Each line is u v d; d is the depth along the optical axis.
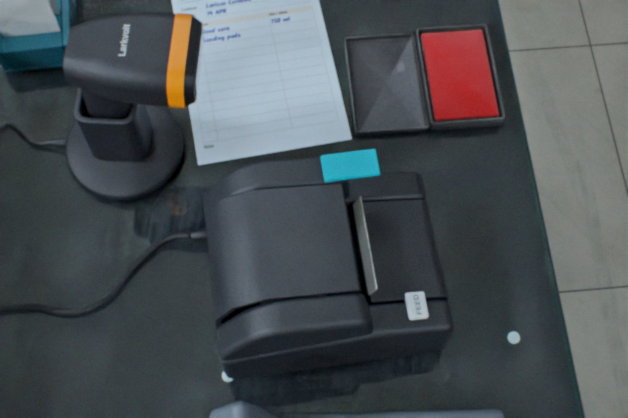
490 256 0.843
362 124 0.883
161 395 0.784
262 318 0.677
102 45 0.701
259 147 0.872
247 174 0.724
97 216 0.851
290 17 0.935
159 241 0.821
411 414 0.734
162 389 0.786
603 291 1.914
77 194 0.860
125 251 0.837
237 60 0.912
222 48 0.917
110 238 0.842
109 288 0.822
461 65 0.900
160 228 0.847
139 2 0.952
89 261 0.832
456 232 0.852
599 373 1.841
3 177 0.865
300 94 0.897
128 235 0.844
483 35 0.927
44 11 0.852
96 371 0.791
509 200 0.867
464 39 0.913
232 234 0.708
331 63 0.913
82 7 0.948
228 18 0.932
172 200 0.859
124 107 0.773
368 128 0.881
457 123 0.874
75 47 0.707
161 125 0.861
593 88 2.119
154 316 0.812
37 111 0.896
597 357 1.855
